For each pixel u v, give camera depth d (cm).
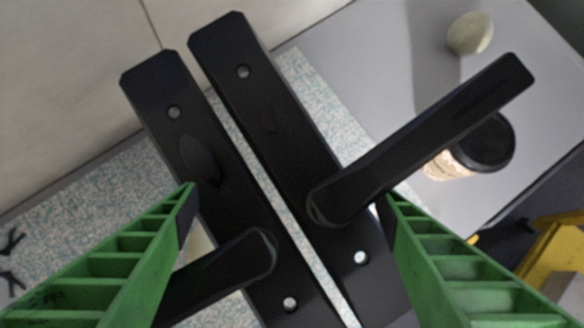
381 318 18.1
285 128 18.8
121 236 12.4
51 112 37.8
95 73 37.1
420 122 15.2
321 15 57.1
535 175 53.6
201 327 45.2
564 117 56.4
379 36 58.0
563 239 121.7
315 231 18.1
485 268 11.3
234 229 18.1
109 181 49.1
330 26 57.9
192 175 18.4
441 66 57.3
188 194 15.7
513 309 10.3
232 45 19.5
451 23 59.5
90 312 9.0
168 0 35.0
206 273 14.2
